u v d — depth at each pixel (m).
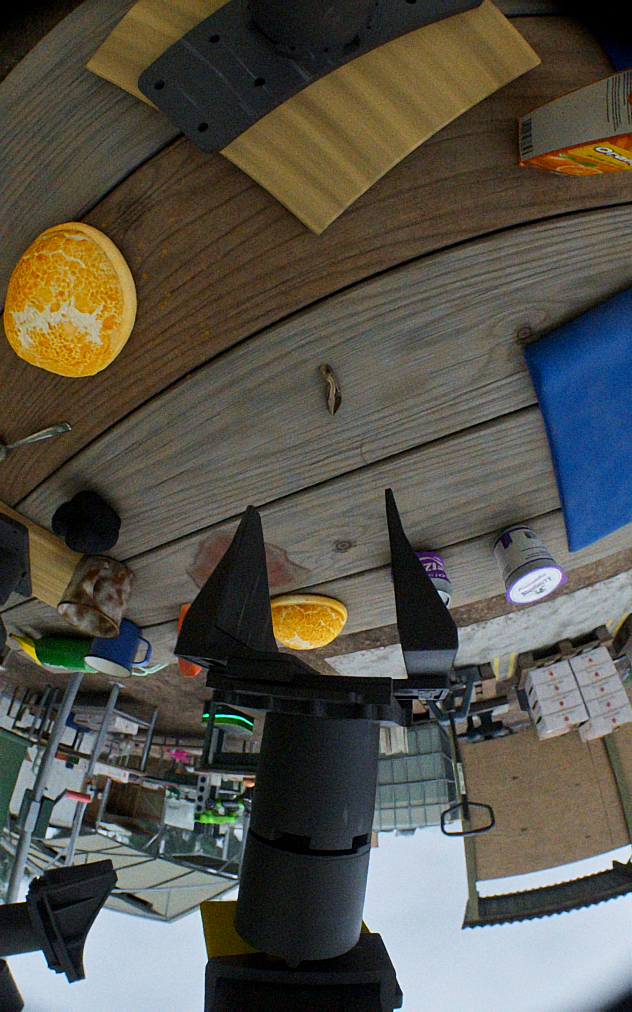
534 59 0.063
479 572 0.389
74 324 0.172
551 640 2.128
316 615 0.413
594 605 1.797
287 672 0.121
